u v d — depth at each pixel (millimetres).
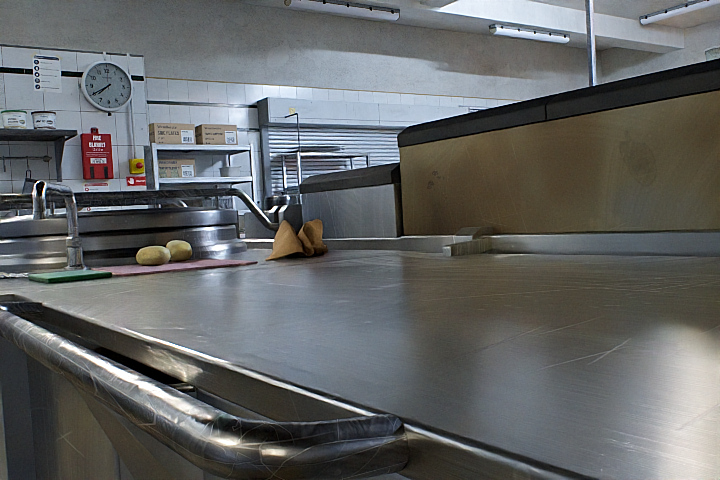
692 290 584
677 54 9489
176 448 271
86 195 1646
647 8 8287
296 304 650
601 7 8127
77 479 767
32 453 982
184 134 6361
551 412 266
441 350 396
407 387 317
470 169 1319
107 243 1607
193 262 1415
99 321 617
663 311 486
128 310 682
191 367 440
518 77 9457
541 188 1185
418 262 1096
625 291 603
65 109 4164
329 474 246
